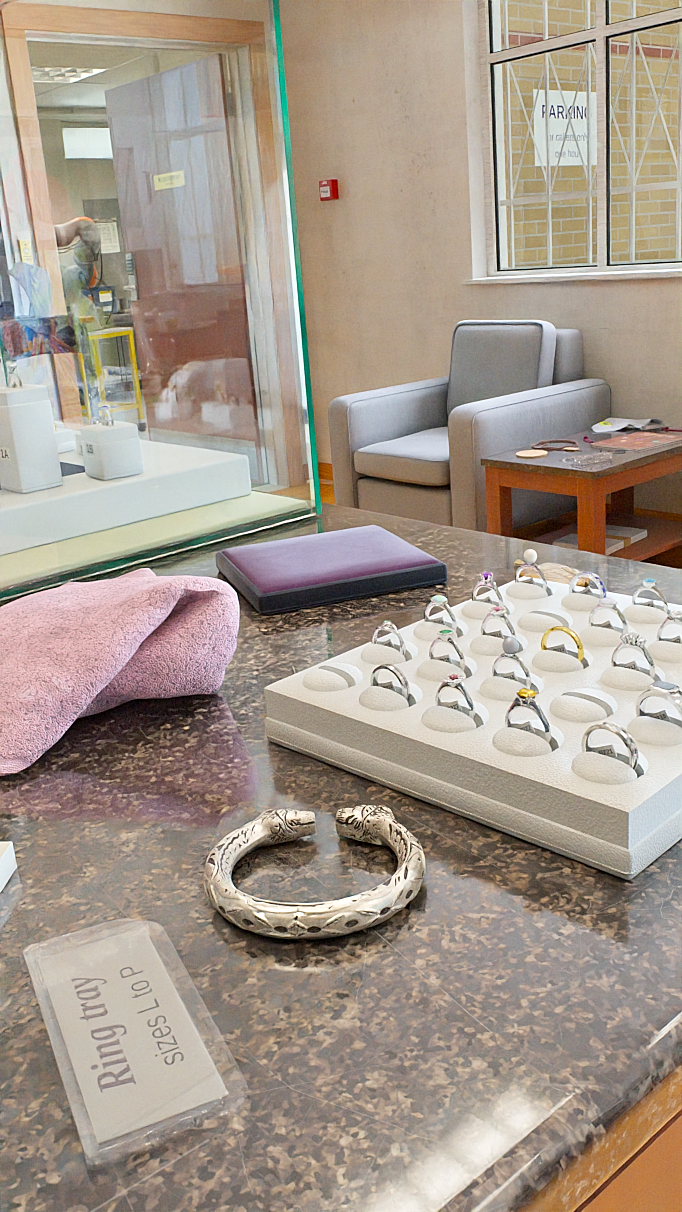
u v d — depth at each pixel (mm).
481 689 451
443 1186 249
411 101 4482
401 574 677
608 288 4001
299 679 481
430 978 320
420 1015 305
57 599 536
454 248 4514
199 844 405
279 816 397
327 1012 310
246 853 393
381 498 4027
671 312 3831
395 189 4679
